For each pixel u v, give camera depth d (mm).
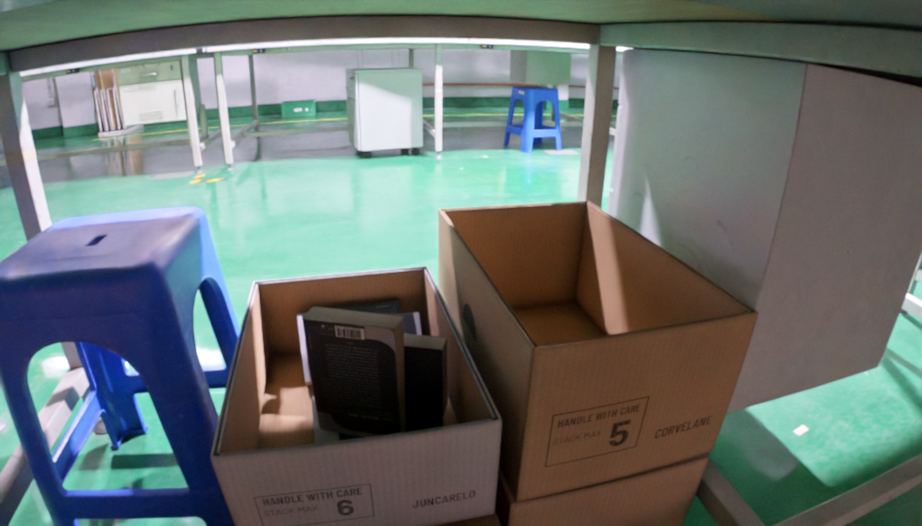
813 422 974
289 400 723
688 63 710
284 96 5768
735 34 524
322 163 3247
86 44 659
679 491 624
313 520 487
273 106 5774
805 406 1026
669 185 800
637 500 608
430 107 6215
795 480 829
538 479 544
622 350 492
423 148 3711
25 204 719
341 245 1911
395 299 835
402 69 3176
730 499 613
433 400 640
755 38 494
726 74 634
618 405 523
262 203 2423
